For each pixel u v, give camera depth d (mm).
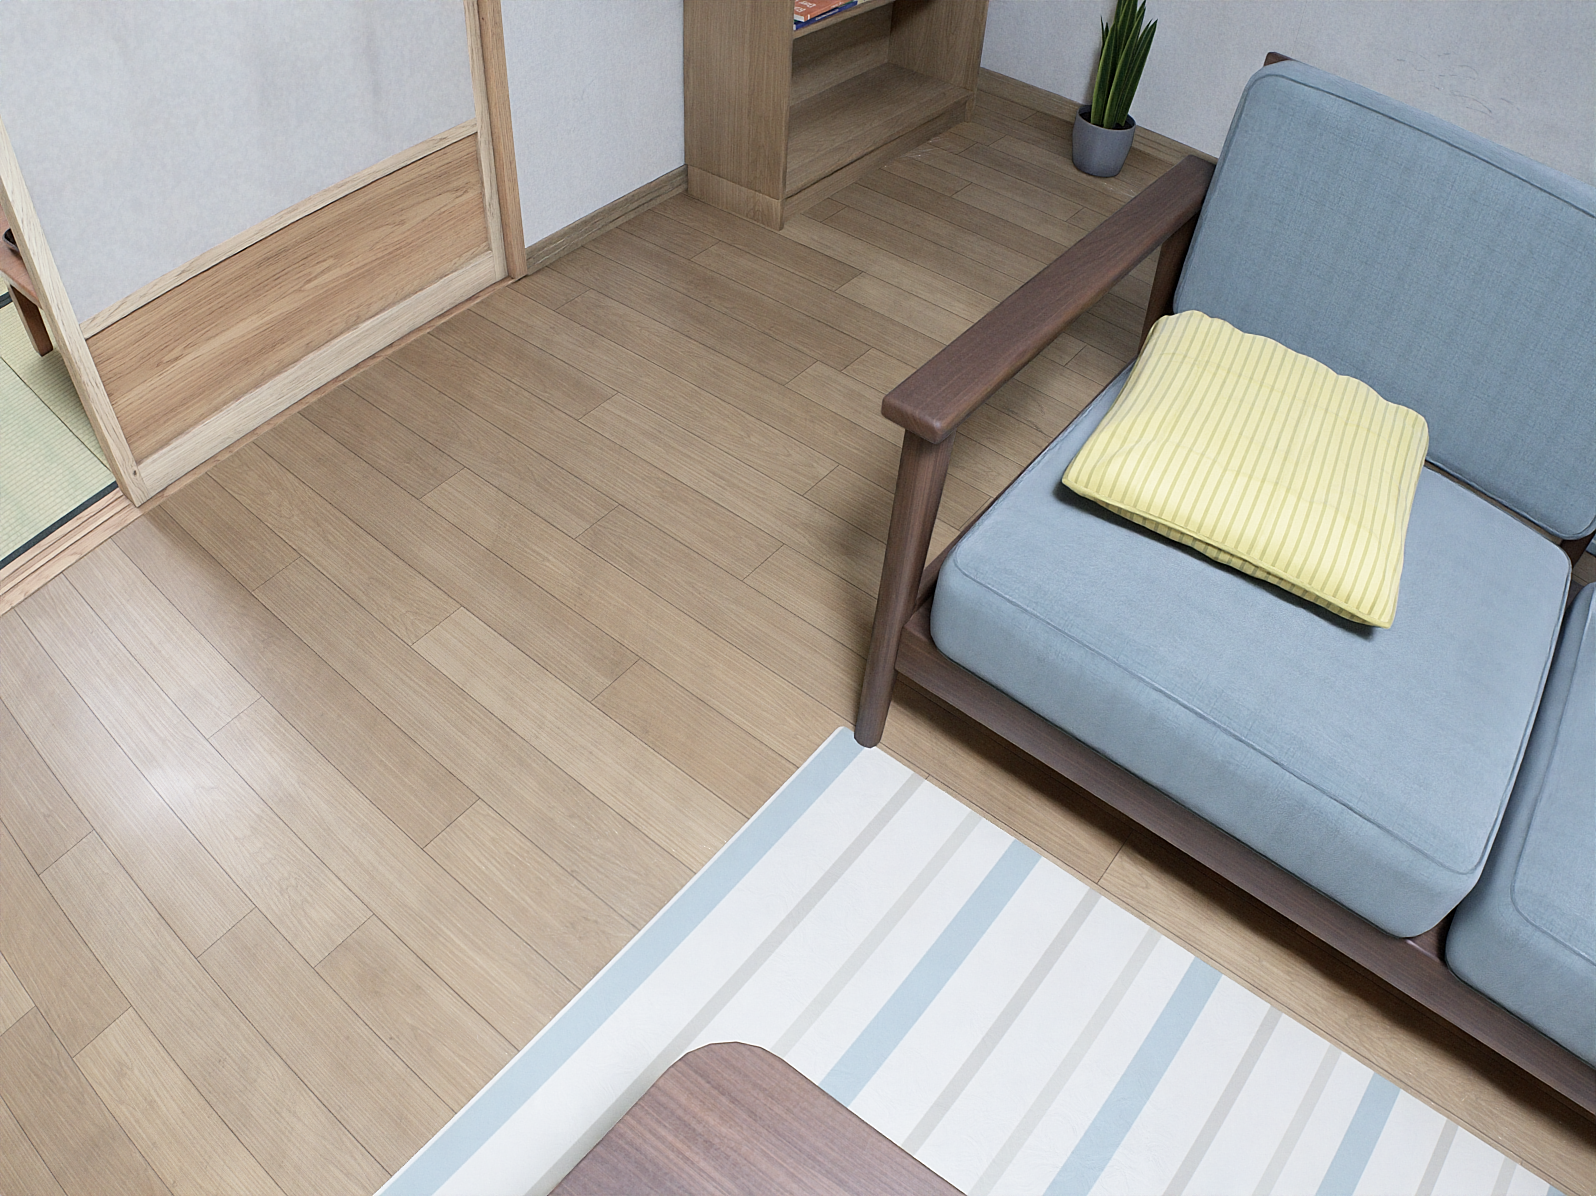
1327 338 1310
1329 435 1129
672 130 2325
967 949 1311
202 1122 1130
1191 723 1061
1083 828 1428
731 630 1627
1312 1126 1157
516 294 2169
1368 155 1175
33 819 1368
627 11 2028
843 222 2379
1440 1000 1061
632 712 1528
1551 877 924
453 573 1683
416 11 1684
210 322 1708
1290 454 1108
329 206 1780
